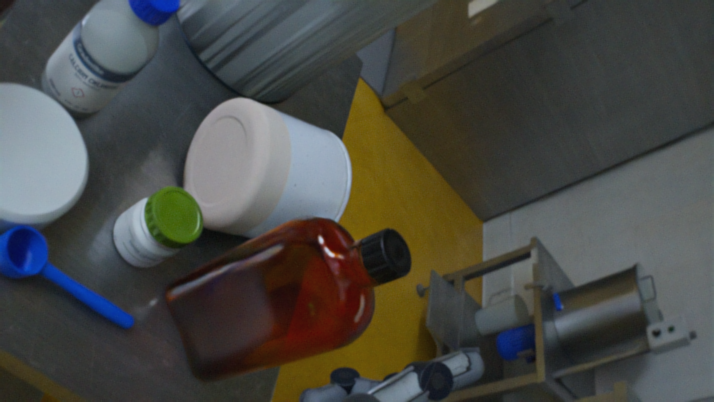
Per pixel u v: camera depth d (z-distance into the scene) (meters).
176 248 0.423
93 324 0.396
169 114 0.535
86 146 0.447
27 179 0.364
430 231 2.775
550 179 3.000
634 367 2.147
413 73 2.767
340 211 0.516
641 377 2.096
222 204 0.461
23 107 0.380
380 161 2.650
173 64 0.563
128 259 0.434
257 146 0.448
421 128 2.906
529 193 3.097
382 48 3.123
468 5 2.879
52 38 0.454
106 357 0.394
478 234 3.217
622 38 2.345
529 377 1.809
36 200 0.365
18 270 0.343
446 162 3.039
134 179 0.475
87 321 0.393
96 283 0.411
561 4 2.292
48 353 0.359
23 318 0.354
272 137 0.454
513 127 2.803
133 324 0.414
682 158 2.628
